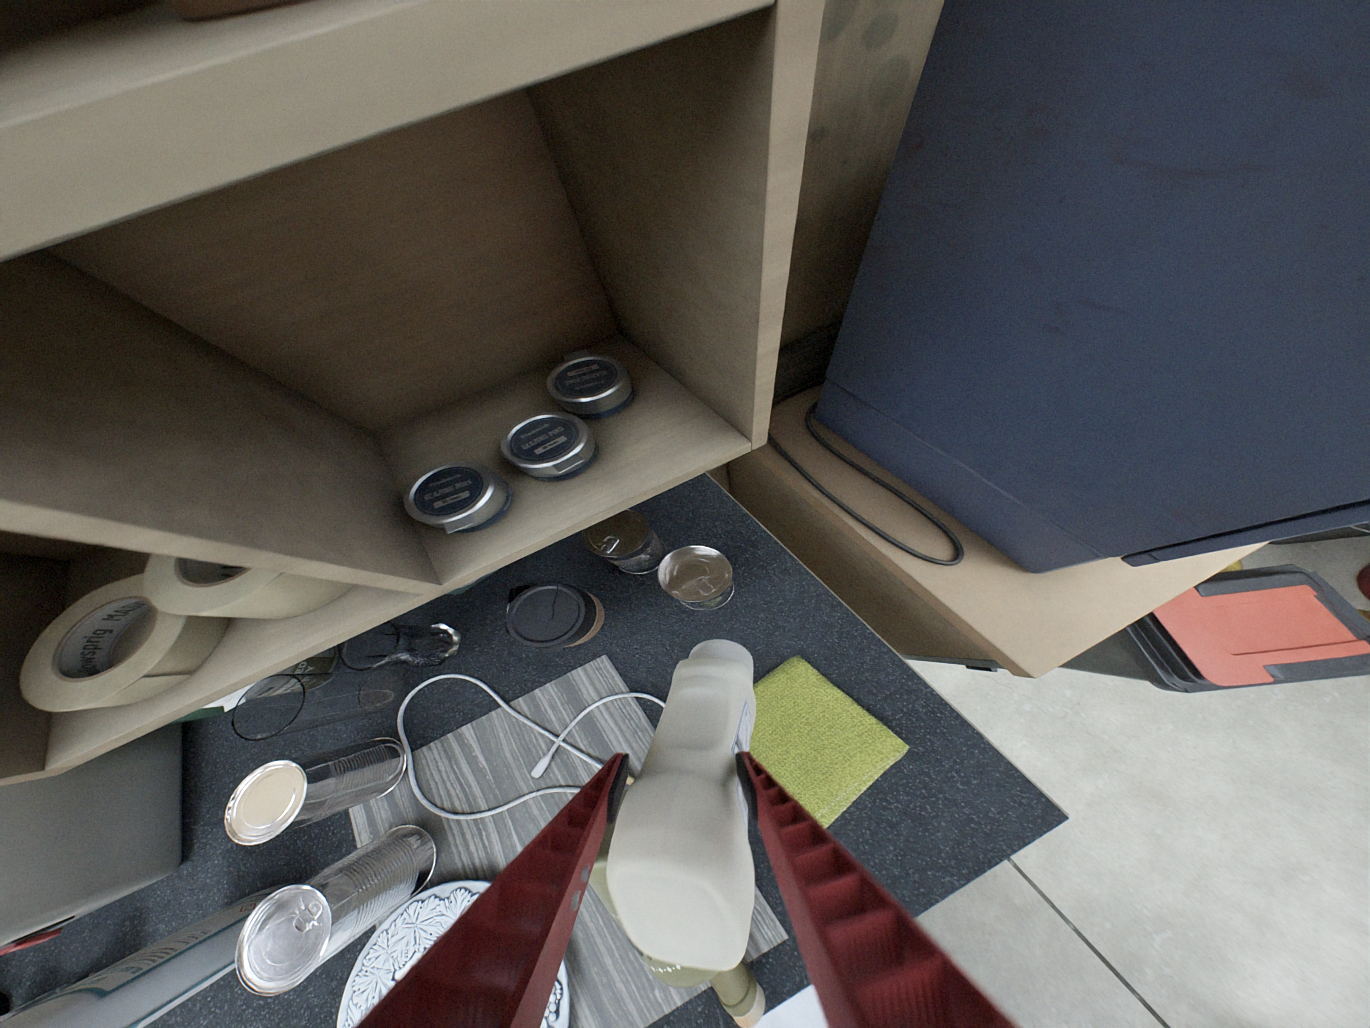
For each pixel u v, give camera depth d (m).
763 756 0.384
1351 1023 0.783
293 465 0.232
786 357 0.539
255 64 0.071
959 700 1.128
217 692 0.262
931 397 0.387
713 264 0.188
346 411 0.330
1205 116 0.170
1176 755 1.010
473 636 0.494
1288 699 1.036
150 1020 0.280
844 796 0.363
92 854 0.367
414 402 0.351
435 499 0.276
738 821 0.121
